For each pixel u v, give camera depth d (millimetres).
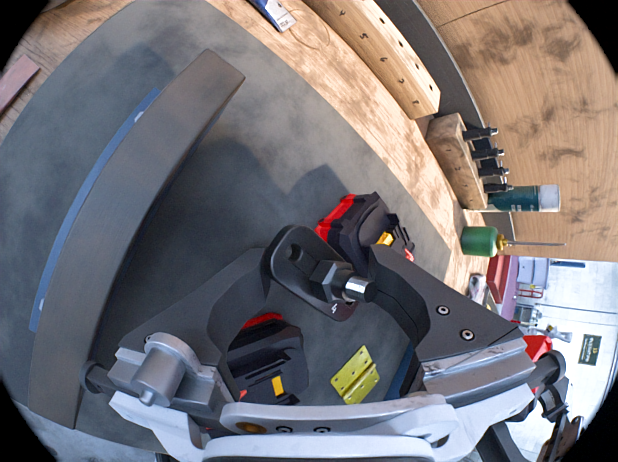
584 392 2119
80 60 107
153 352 50
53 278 68
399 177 355
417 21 271
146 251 155
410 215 353
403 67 287
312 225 244
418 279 94
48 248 108
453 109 395
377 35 256
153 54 144
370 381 312
